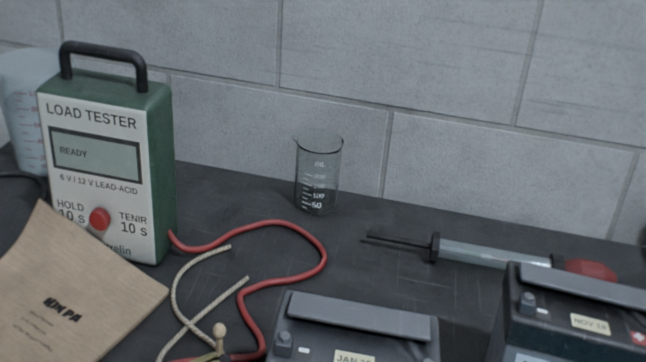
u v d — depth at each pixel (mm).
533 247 881
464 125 966
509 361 576
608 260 870
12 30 1048
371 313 527
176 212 806
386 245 855
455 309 759
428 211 935
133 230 750
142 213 736
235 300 738
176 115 1059
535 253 869
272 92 1005
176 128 1070
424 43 922
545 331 549
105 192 733
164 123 722
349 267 808
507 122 951
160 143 718
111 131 693
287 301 545
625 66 881
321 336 513
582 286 582
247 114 1031
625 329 552
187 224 856
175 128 1070
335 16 930
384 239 836
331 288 771
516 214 1016
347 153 1027
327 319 517
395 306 754
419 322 523
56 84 700
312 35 950
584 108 918
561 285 580
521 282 595
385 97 971
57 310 693
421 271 814
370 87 969
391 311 531
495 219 932
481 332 729
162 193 746
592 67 890
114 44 1022
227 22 967
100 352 648
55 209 760
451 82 940
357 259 824
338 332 519
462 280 806
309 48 960
